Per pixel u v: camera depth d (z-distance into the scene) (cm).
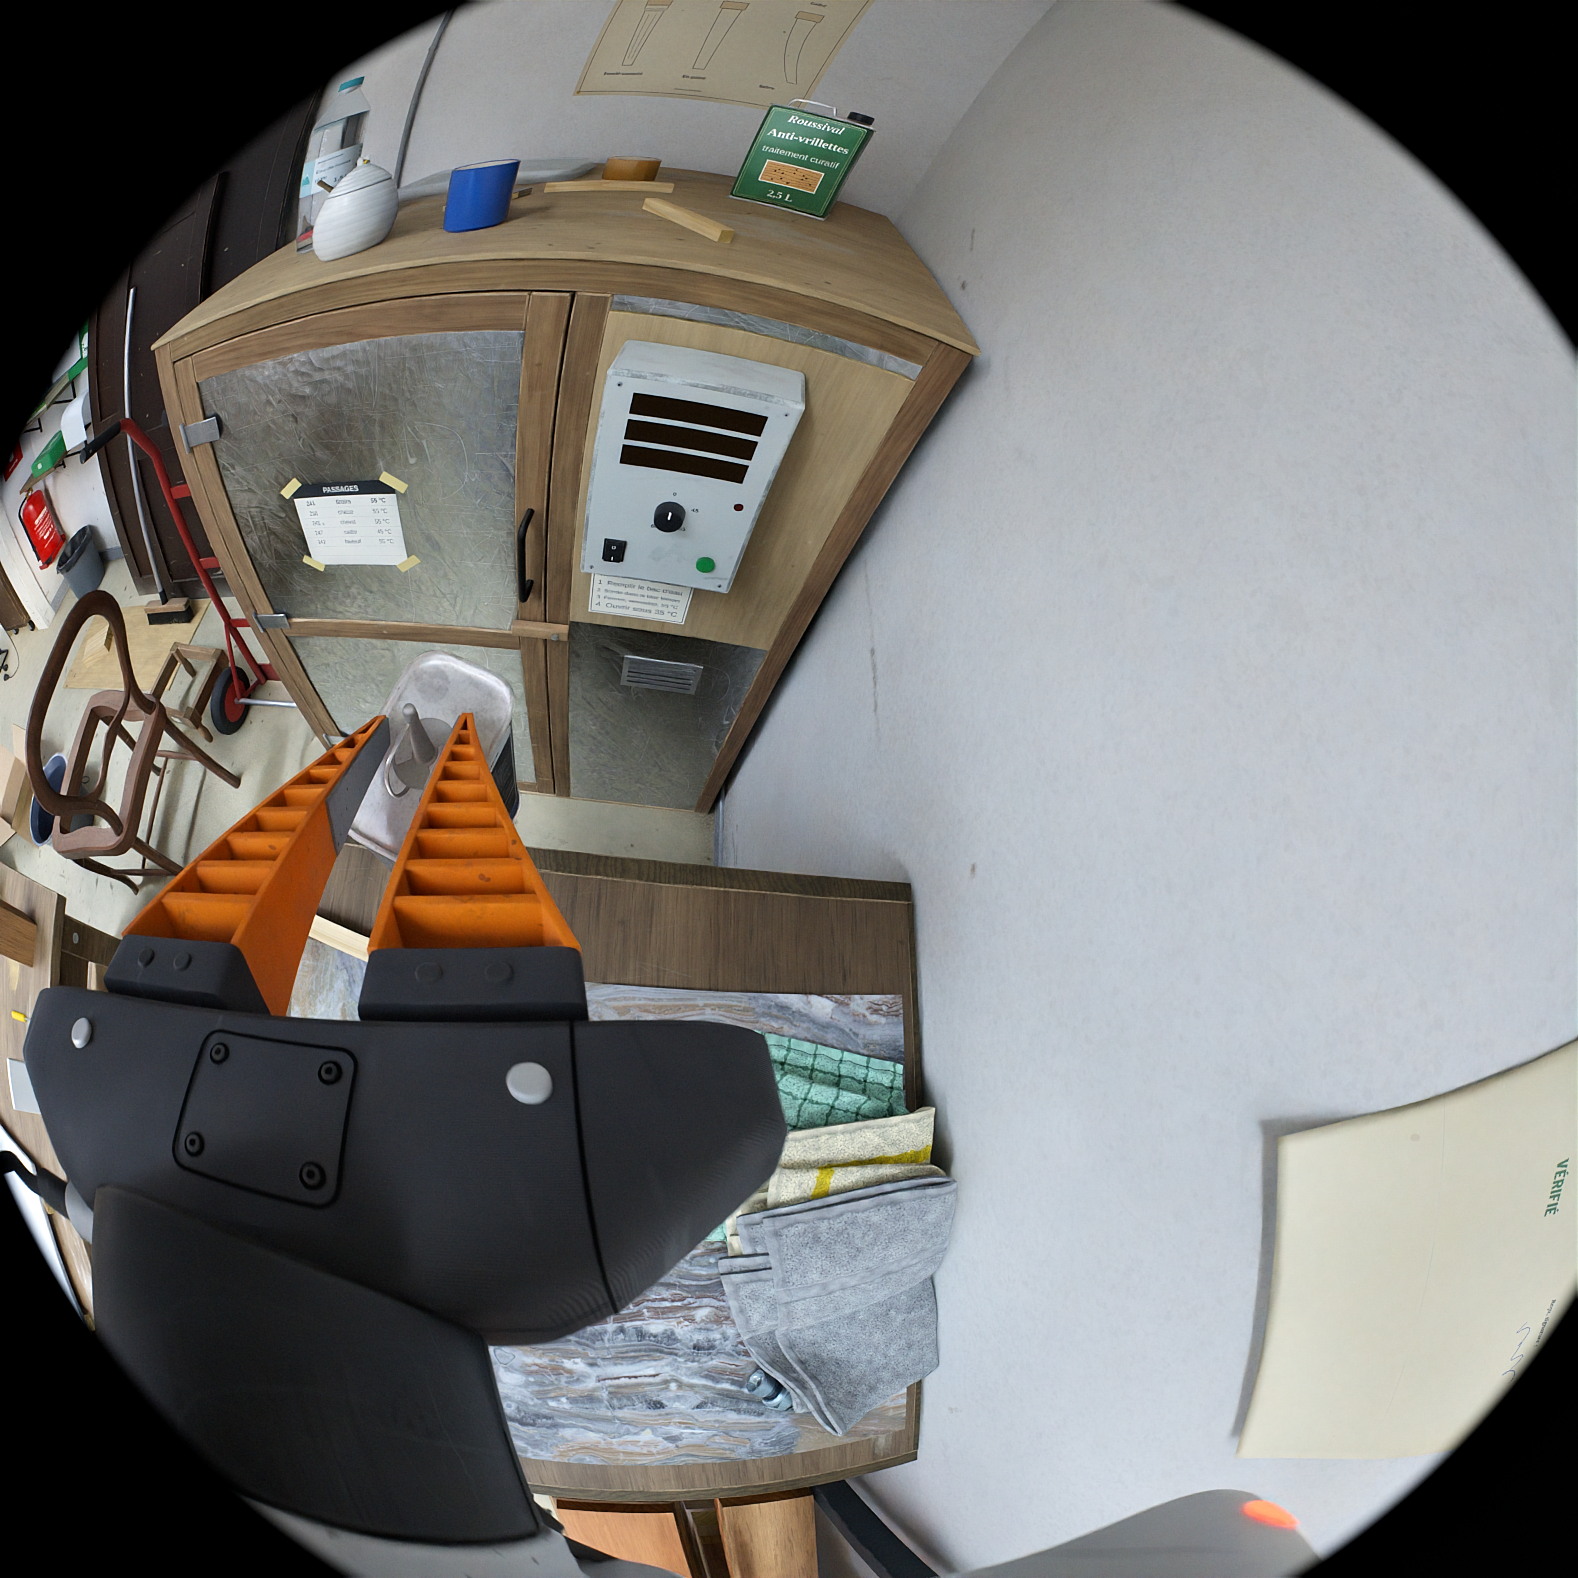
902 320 43.0
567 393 48.4
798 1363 33.7
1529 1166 5.3
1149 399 29.6
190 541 62.6
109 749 49.2
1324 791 20.4
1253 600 24.2
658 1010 44.5
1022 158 37.0
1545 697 8.3
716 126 53.7
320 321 27.1
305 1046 5.2
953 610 55.3
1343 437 16.3
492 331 38.6
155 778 92.5
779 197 54.0
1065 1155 32.9
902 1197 37.7
